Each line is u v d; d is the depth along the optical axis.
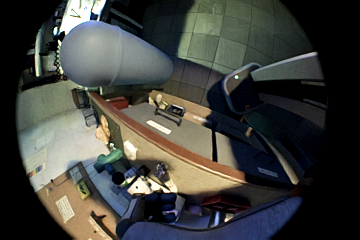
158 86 1.128
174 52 0.855
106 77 0.354
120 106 0.649
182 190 0.214
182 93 1.010
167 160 0.175
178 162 0.160
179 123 0.277
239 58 0.577
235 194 0.123
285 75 0.133
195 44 0.720
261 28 0.292
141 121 0.254
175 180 0.201
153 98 0.929
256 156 0.181
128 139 0.231
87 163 0.374
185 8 0.541
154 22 0.766
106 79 0.367
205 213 0.262
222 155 0.190
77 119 0.687
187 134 0.250
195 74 0.856
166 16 0.673
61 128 0.449
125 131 0.221
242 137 0.516
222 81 0.600
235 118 0.809
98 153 0.491
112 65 0.328
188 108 0.781
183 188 0.204
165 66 0.772
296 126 0.351
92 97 0.318
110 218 0.158
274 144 0.427
